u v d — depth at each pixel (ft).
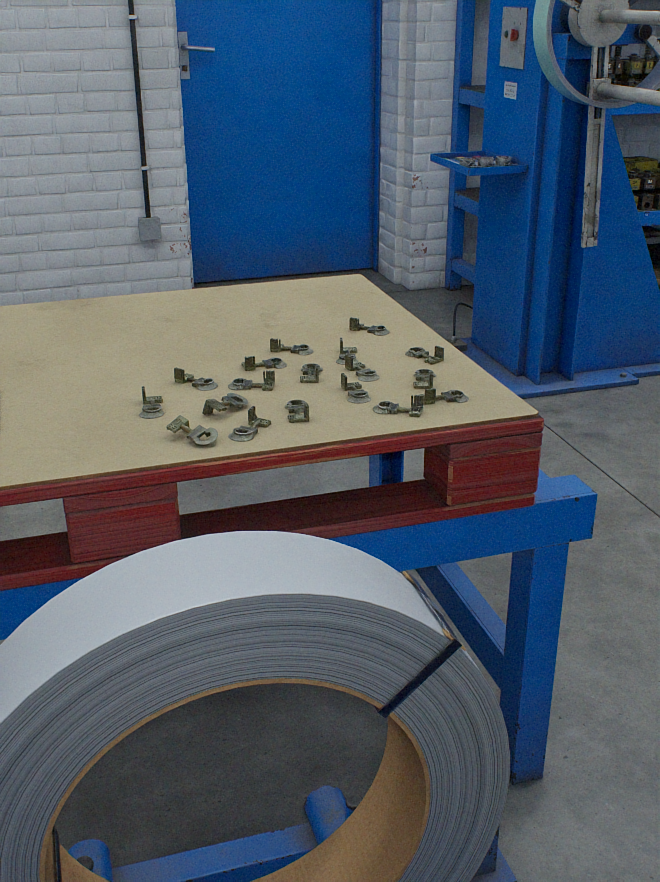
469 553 4.783
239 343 5.504
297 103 14.456
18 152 12.401
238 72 14.040
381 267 15.553
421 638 3.149
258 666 3.004
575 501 4.844
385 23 14.052
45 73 12.131
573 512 4.868
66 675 2.816
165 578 3.005
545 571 4.972
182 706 6.191
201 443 4.237
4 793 2.919
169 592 2.934
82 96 12.350
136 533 4.177
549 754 5.774
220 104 14.147
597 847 5.144
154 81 12.522
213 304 6.197
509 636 5.324
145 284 13.549
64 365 5.202
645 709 6.128
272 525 4.456
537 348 10.861
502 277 11.252
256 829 5.275
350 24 14.219
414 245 14.471
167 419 4.531
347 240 15.543
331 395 4.783
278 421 4.499
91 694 2.867
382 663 3.144
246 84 14.139
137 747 5.857
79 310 6.104
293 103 14.439
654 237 15.620
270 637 2.973
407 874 3.589
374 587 3.160
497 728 3.418
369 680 3.157
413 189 14.128
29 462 4.127
